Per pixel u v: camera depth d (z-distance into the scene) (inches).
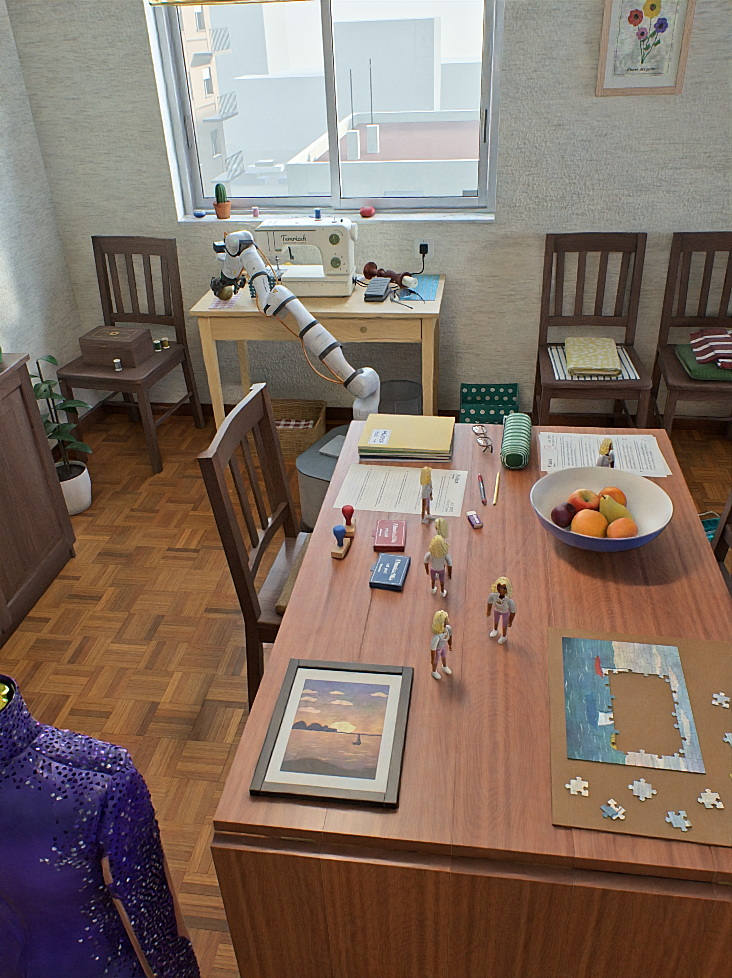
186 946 51.18
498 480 75.07
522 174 127.26
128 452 146.98
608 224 129.46
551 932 44.35
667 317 131.93
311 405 149.21
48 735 43.88
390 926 46.29
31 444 104.86
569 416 135.71
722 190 124.45
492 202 133.87
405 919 45.69
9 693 42.23
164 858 47.81
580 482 69.86
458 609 59.65
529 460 78.58
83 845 40.97
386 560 64.29
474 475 76.49
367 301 124.95
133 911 44.87
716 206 125.79
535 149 125.07
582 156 124.66
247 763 48.15
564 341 140.85
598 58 117.29
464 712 50.96
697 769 46.24
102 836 41.31
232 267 119.06
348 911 46.07
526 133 124.04
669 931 42.77
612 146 123.32
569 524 65.64
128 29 124.08
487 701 51.68
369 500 73.33
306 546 86.00
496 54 122.34
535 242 132.56
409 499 73.21
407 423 83.42
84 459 143.50
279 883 45.53
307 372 151.02
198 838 77.46
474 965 47.25
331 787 45.80
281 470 84.99
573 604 59.64
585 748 47.85
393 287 130.14
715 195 124.97
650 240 129.86
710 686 51.85
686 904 41.33
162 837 77.70
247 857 44.60
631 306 131.87
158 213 138.82
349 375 110.09
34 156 134.18
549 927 44.12
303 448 141.05
